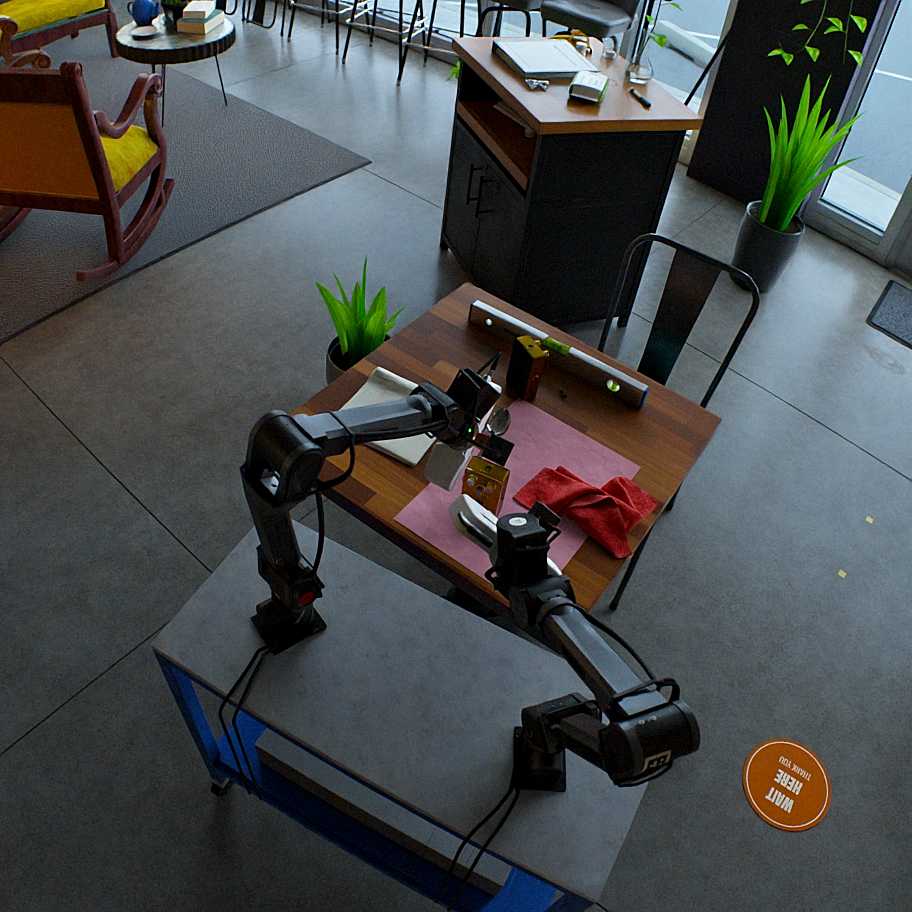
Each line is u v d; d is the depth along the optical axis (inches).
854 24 121.92
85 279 106.44
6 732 68.69
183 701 52.42
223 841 65.26
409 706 46.59
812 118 113.40
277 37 195.26
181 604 81.22
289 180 141.34
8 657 74.02
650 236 77.96
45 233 123.71
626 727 30.46
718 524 96.88
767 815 71.68
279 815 67.63
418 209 139.23
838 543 96.77
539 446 61.75
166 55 138.62
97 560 83.43
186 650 47.23
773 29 132.25
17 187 108.59
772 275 130.22
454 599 80.96
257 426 37.72
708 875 67.33
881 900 65.95
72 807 65.03
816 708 80.36
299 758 59.42
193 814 66.52
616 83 99.78
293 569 43.99
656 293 129.55
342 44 194.71
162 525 87.83
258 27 200.10
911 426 114.57
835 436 110.70
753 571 92.40
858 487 104.09
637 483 60.27
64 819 64.14
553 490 58.33
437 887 57.26
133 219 120.46
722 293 132.22
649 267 134.79
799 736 77.94
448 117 167.91
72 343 106.58
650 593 88.84
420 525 55.35
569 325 120.70
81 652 75.77
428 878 57.68
